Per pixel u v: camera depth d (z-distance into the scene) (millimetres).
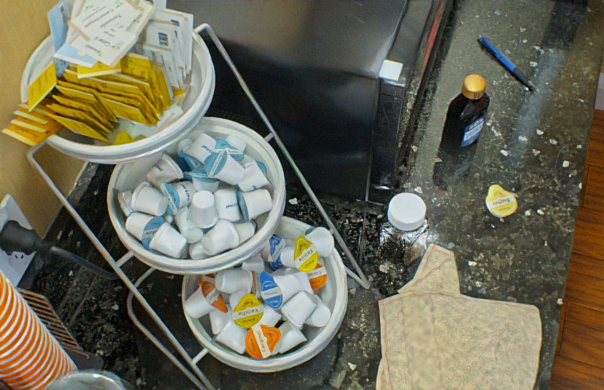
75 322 1024
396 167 1072
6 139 848
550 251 1071
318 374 981
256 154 922
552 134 1180
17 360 788
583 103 1212
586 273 2033
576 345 1926
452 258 1052
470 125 1100
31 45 847
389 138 958
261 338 874
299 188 1134
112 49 728
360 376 979
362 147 992
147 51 788
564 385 1871
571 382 1875
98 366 963
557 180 1135
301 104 958
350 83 895
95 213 1067
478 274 1054
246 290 917
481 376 913
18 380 821
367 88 892
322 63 886
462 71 1251
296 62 895
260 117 1010
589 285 2014
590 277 2026
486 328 954
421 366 945
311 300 892
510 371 941
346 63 883
